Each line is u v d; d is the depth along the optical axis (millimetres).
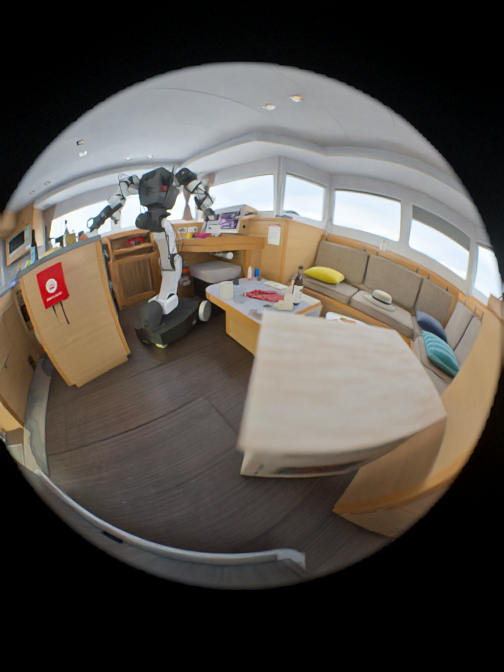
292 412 233
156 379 969
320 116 345
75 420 543
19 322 505
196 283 1734
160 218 931
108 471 388
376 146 393
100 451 463
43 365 768
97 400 728
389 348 364
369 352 354
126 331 1404
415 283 945
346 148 666
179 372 1043
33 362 694
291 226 1335
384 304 1052
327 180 1343
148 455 544
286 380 291
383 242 1179
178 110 338
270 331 428
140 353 1163
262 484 484
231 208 1641
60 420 478
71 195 809
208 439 676
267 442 191
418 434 211
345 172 1066
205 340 1355
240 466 564
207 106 357
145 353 1169
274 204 1488
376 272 1284
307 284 1518
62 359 601
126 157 800
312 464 304
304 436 195
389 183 766
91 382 831
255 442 192
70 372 663
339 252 1562
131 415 714
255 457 292
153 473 470
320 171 1261
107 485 316
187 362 1128
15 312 431
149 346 1245
